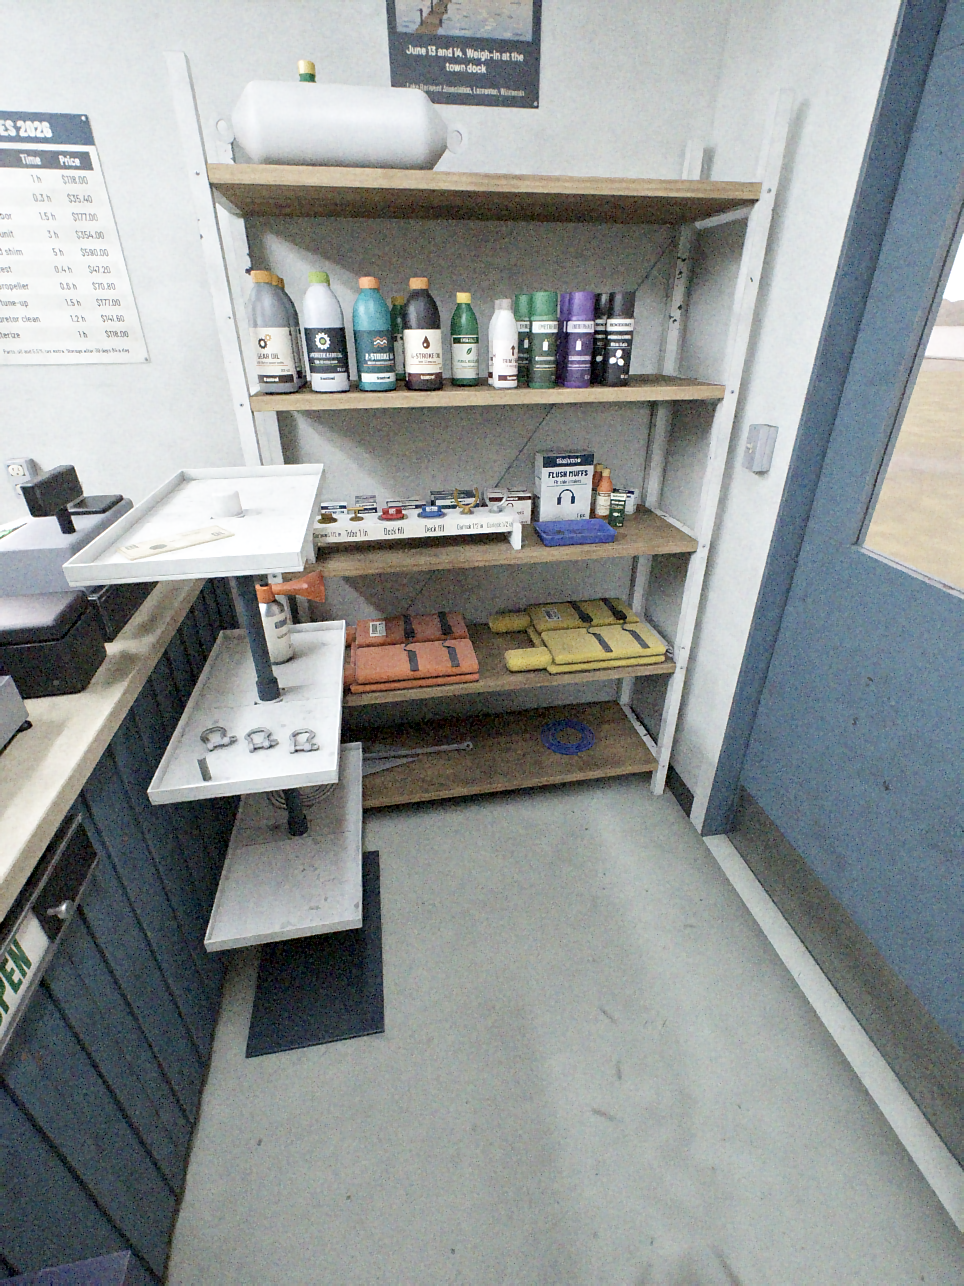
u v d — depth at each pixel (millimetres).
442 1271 1058
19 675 946
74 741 874
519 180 1183
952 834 1128
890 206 1134
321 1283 1046
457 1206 1136
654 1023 1430
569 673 1798
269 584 1288
